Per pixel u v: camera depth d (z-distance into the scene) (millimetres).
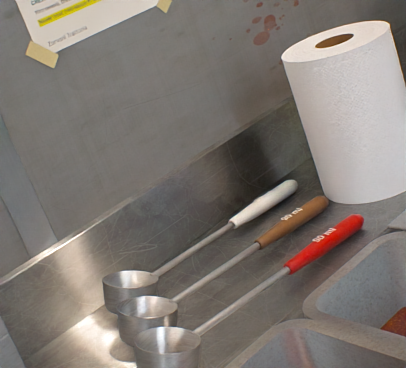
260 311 805
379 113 910
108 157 955
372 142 919
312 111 935
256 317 797
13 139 876
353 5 1221
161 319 785
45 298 892
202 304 860
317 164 985
